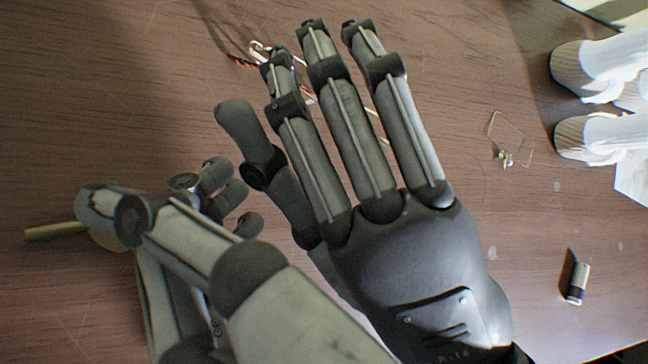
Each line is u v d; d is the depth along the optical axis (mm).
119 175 209
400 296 143
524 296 383
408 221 133
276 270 88
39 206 191
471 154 352
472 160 352
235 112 142
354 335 79
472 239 140
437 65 334
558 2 451
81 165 200
